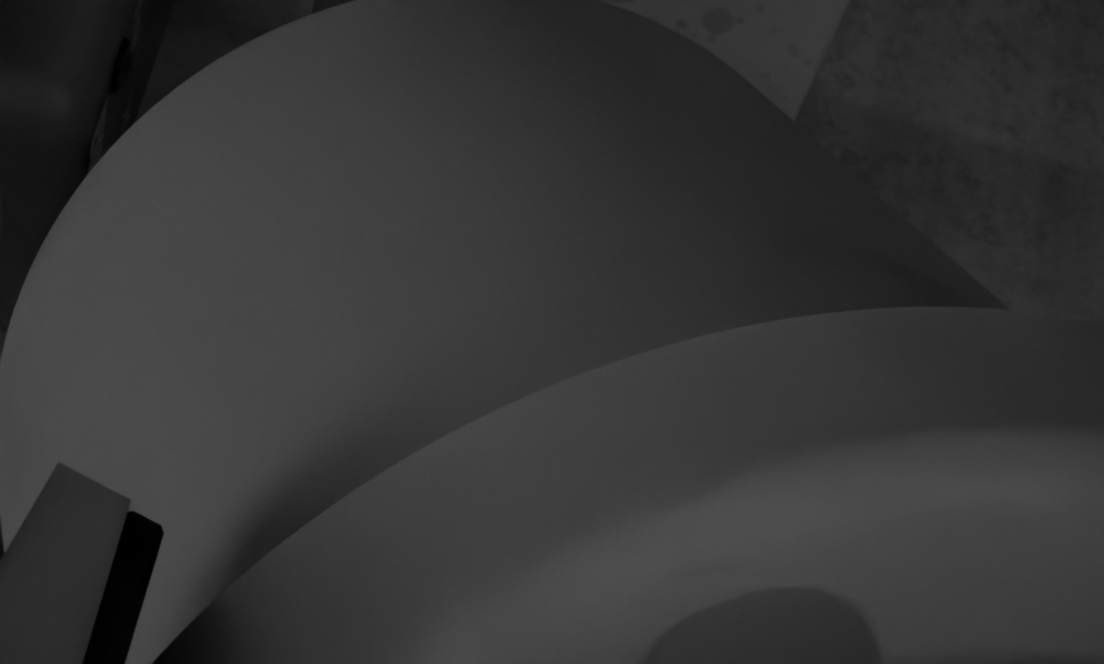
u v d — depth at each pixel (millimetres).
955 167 901
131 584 130
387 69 186
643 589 122
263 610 130
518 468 128
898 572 126
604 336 148
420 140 175
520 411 131
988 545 126
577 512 124
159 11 579
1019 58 926
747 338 133
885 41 919
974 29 928
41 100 502
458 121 177
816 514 123
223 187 181
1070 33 934
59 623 122
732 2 642
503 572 123
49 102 502
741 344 132
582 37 192
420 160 173
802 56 653
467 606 123
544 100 179
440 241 163
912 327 134
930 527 125
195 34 691
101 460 169
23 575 124
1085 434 127
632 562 122
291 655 126
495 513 126
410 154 174
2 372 201
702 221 161
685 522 123
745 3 642
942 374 130
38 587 123
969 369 131
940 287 162
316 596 128
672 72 189
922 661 128
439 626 122
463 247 161
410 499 130
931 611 127
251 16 577
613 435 128
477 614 122
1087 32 936
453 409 146
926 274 163
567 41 190
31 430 186
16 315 200
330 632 126
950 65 919
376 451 146
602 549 122
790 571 124
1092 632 130
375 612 125
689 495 123
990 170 903
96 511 132
